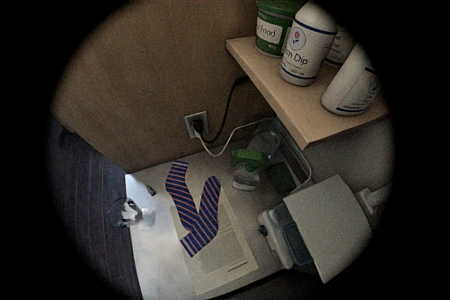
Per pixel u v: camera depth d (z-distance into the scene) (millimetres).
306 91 226
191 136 552
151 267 456
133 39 255
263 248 484
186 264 463
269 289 360
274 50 260
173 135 523
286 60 215
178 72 344
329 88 189
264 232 452
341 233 265
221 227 520
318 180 501
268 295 327
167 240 499
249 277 443
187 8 243
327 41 167
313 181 524
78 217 1341
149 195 577
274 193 576
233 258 471
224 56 348
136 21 231
